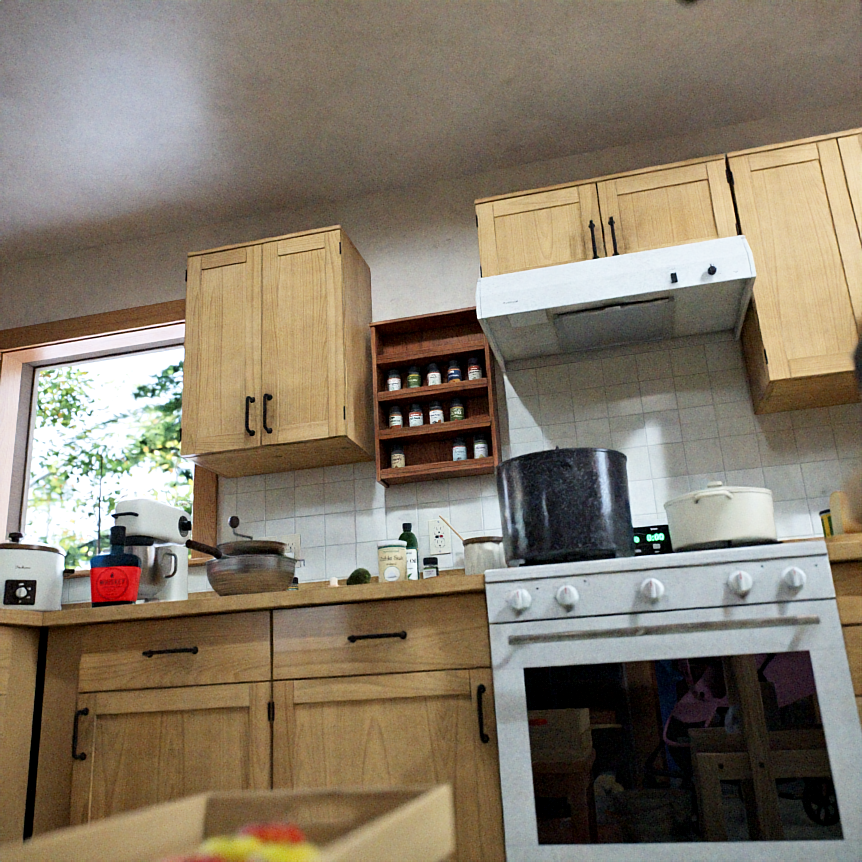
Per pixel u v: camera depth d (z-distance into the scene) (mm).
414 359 2788
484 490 2702
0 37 2305
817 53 2547
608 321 2501
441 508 2720
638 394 2667
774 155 2444
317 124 2733
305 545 2798
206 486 2936
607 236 2500
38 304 3368
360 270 2905
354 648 2053
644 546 2462
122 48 2369
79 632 2270
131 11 2244
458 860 1870
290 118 2697
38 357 3398
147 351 3425
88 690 2192
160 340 3306
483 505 2689
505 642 1917
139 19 2272
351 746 1996
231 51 2403
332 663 2056
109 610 2204
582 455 2042
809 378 2266
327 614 2093
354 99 2627
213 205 3146
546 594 1931
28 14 2234
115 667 2192
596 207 2536
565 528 1992
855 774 1680
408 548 2611
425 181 3075
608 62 2533
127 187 3006
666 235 2463
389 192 3113
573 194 2567
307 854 696
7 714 2144
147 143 2777
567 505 2006
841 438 2483
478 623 1997
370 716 2005
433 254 2995
